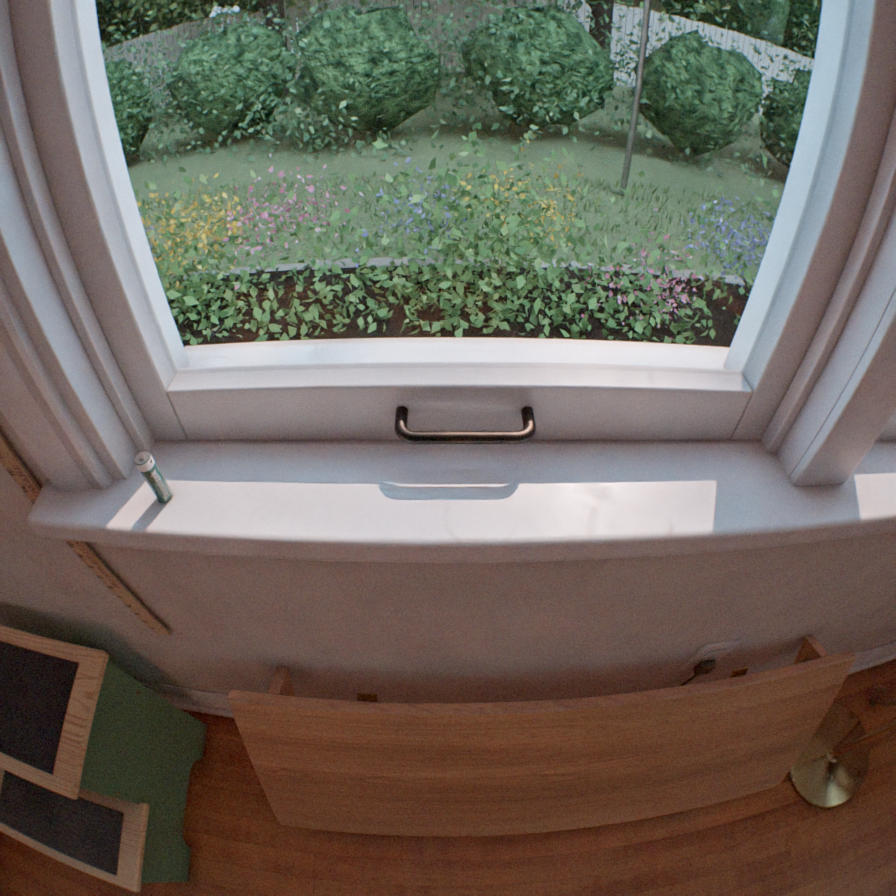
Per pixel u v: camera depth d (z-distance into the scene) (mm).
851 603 654
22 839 529
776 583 561
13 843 653
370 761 708
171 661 788
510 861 786
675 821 811
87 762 542
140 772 673
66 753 513
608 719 675
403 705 680
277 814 784
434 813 764
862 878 589
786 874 665
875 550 521
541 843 810
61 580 576
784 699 685
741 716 692
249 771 905
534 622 601
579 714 669
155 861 628
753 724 702
